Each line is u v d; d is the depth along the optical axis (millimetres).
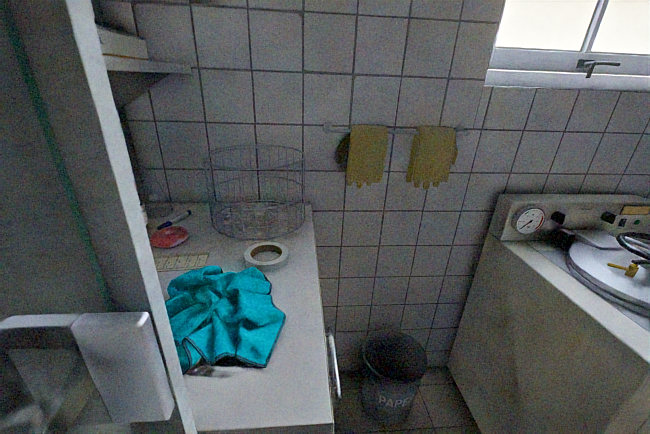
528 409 916
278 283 628
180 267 664
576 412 758
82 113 171
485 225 1149
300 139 952
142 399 214
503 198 1027
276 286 619
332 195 1044
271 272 662
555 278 851
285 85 881
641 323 700
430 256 1191
